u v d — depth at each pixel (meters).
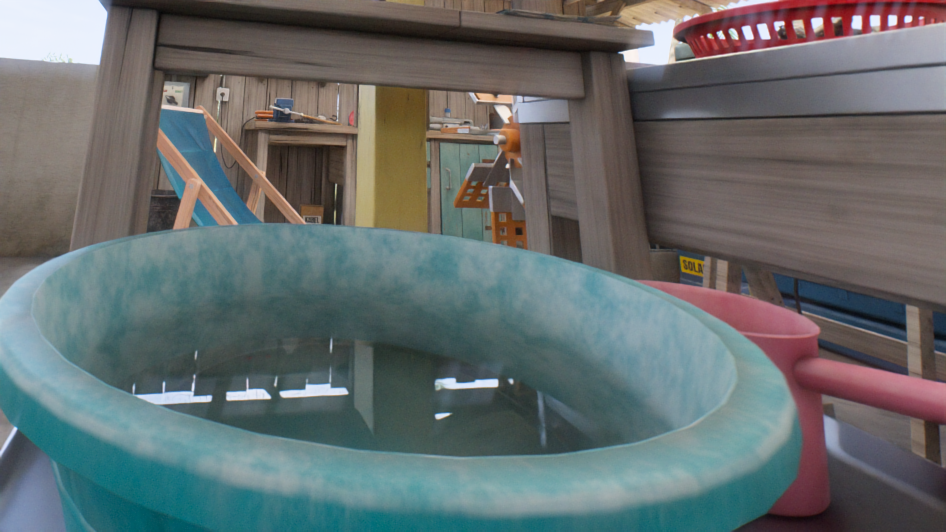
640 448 0.135
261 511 0.115
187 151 2.092
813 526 0.308
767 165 0.457
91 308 0.299
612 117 0.591
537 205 0.750
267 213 3.346
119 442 0.130
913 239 0.361
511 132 1.411
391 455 0.126
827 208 0.411
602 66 0.606
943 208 0.348
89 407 0.142
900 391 0.284
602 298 0.316
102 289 0.314
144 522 0.148
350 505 0.113
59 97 3.275
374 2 0.514
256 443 0.129
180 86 3.329
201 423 0.136
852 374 0.304
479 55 0.591
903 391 0.283
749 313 0.411
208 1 0.479
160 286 0.362
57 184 3.145
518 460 0.127
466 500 0.113
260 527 0.114
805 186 0.427
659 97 0.570
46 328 0.237
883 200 0.378
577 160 0.611
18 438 0.324
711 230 0.499
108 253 0.332
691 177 0.525
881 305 1.978
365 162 0.811
